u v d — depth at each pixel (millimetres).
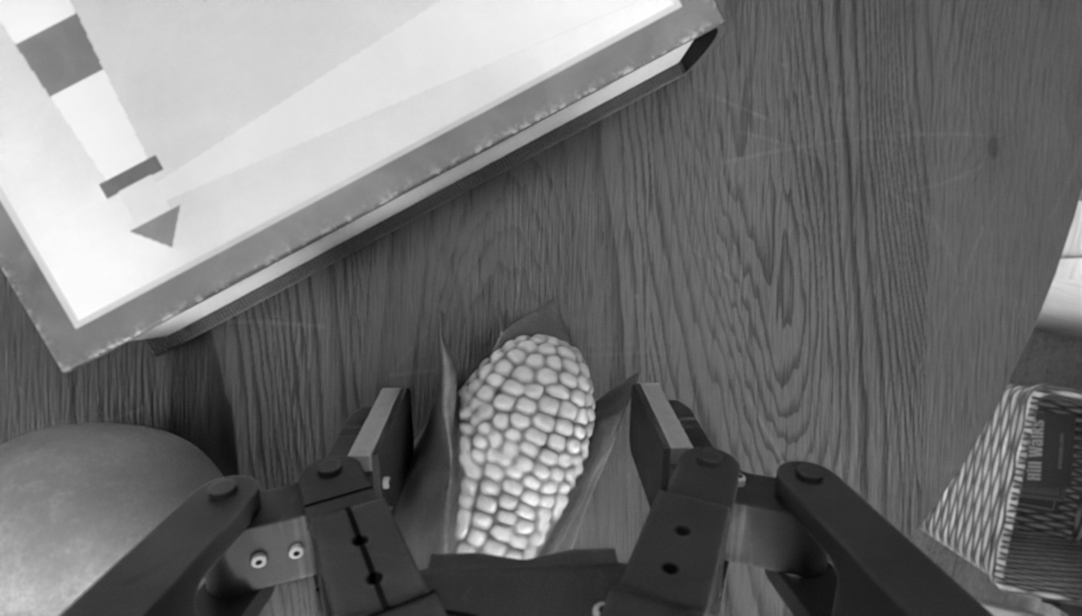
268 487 192
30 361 188
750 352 198
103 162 150
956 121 200
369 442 130
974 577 774
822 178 198
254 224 152
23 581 126
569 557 97
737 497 117
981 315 201
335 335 192
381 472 127
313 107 152
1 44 148
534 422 145
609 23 155
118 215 150
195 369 191
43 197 149
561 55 154
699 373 198
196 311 176
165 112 150
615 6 155
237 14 151
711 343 198
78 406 189
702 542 90
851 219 199
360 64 152
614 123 195
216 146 151
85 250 150
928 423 201
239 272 152
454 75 153
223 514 104
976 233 201
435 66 153
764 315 198
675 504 99
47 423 189
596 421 162
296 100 152
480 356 194
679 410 153
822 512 105
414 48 153
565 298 195
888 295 200
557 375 151
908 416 201
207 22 150
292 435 192
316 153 152
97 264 150
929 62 199
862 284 199
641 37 155
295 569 114
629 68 155
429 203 190
